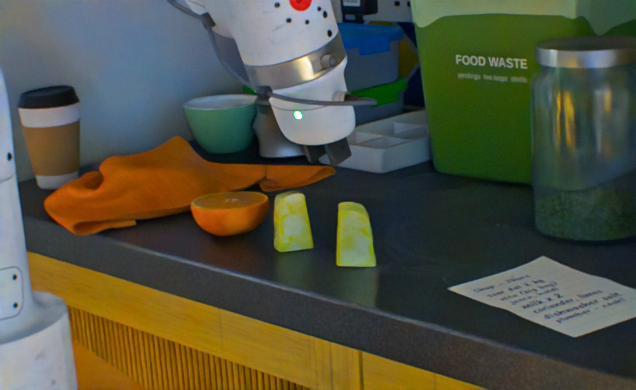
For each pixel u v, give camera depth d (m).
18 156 1.456
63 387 0.828
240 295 1.027
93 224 1.185
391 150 1.321
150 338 1.167
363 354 0.955
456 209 1.174
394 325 0.906
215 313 1.078
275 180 1.301
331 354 0.982
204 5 0.946
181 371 1.145
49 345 0.811
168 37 1.590
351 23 1.594
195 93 1.634
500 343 0.839
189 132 1.636
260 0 0.892
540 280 0.957
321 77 0.926
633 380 0.768
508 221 1.124
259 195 1.143
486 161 1.266
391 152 1.328
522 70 1.203
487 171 1.269
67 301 1.251
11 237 0.804
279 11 0.897
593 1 1.148
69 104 1.327
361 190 1.267
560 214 1.045
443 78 1.272
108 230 1.176
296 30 0.906
